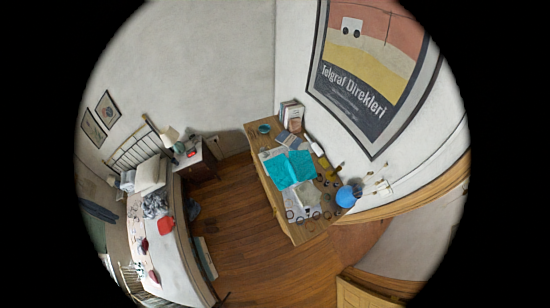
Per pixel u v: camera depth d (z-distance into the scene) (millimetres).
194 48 500
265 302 664
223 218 1332
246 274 927
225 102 1088
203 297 379
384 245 763
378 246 857
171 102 758
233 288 775
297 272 945
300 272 942
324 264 972
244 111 1293
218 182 1606
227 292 719
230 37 560
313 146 790
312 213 589
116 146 500
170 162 1152
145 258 389
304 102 801
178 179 1179
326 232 1223
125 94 320
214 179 1630
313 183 688
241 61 795
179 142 1037
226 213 1372
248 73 926
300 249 1126
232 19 418
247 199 1489
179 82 665
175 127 987
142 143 812
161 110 743
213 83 857
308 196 629
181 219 915
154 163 866
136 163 901
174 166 1024
